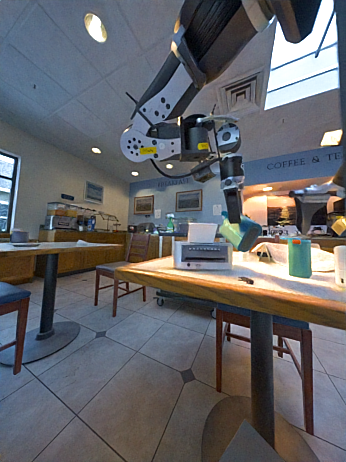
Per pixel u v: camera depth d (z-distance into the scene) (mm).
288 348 821
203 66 229
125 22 1243
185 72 225
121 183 4680
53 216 2725
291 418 654
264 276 332
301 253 328
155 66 1558
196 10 191
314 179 2927
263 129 2408
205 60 220
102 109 2109
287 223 3533
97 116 2242
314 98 1865
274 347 828
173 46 225
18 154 2549
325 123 2250
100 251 3334
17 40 1378
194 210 3867
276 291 241
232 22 183
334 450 557
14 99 1989
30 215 2689
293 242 340
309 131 2424
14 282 2198
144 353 994
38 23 1263
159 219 4365
